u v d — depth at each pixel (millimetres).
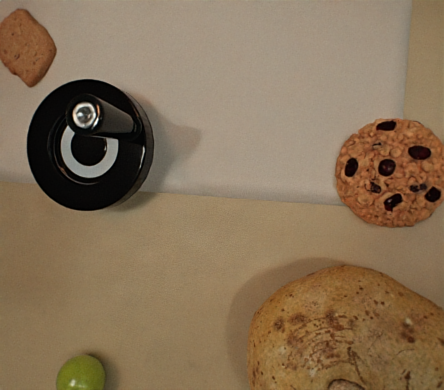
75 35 335
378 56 281
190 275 319
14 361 360
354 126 286
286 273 301
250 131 303
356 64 284
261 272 305
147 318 329
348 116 286
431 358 210
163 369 327
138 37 322
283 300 246
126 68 325
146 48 321
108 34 328
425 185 266
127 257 331
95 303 339
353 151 275
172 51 316
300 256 298
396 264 284
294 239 299
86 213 339
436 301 279
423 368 210
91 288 340
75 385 305
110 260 335
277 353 230
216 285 314
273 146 299
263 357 237
